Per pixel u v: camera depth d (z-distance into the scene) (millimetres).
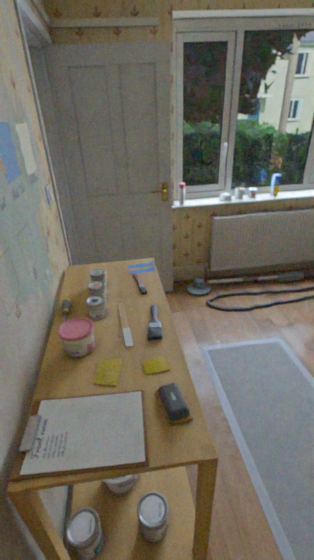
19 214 1035
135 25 2076
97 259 2778
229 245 2963
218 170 2874
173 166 2604
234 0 2097
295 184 3038
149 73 2089
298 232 2991
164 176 2435
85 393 898
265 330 2420
